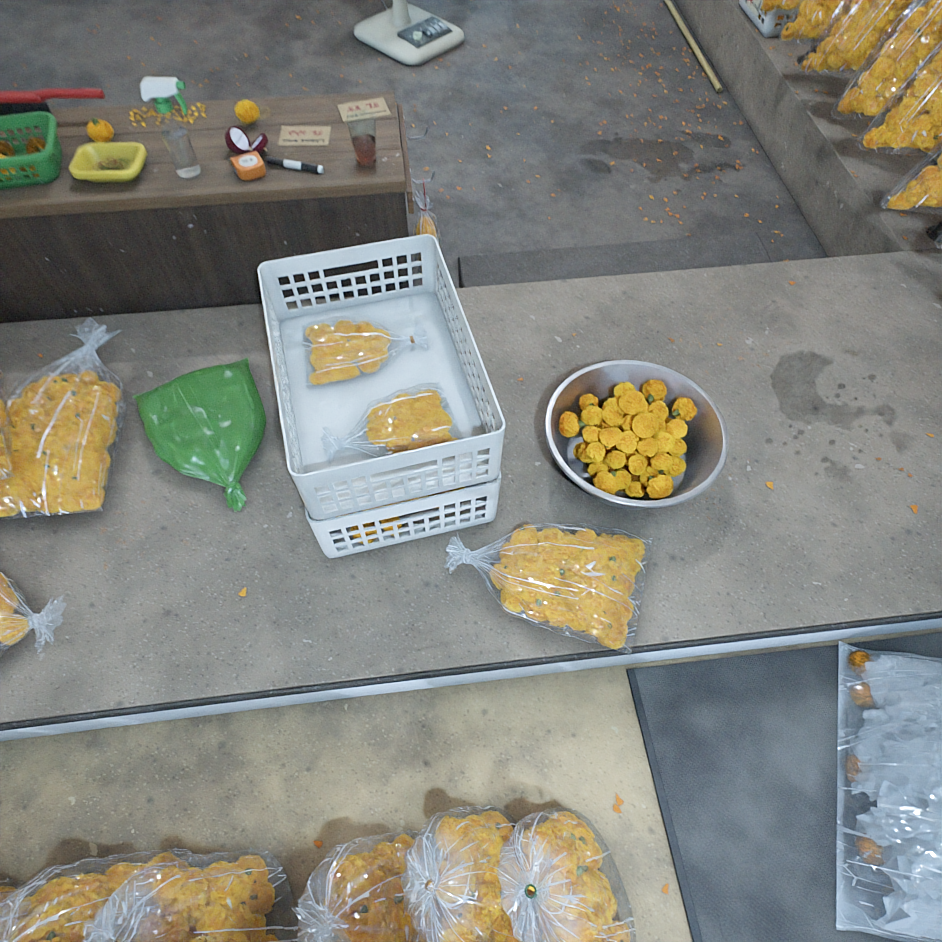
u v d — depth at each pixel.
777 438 1.549
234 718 1.315
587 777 1.260
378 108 1.722
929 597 1.340
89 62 2.910
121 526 1.418
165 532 1.411
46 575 1.358
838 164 2.154
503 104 2.753
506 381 1.639
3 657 1.267
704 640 1.290
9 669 1.255
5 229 1.550
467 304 1.783
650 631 1.299
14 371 1.649
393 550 1.390
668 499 1.326
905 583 1.356
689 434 1.510
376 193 1.579
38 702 1.223
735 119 2.697
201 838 1.204
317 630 1.297
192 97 2.768
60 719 1.208
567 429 1.441
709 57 2.945
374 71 2.888
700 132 2.648
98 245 1.611
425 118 2.695
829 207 2.219
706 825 1.211
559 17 3.156
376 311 1.526
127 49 2.973
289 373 1.425
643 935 1.129
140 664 1.261
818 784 1.250
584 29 3.095
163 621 1.306
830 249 2.234
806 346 1.705
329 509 1.246
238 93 2.787
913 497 1.465
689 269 1.861
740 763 1.269
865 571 1.370
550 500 1.457
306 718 1.316
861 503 1.456
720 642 1.297
